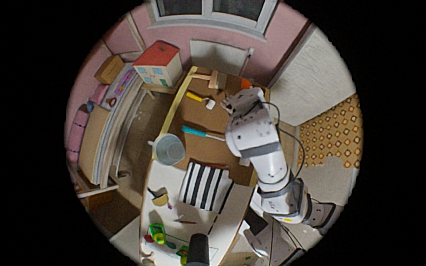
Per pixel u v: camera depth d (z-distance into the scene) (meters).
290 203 0.197
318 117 0.964
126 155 1.158
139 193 1.064
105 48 0.672
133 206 1.001
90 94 0.830
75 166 0.665
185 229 0.379
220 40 0.757
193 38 0.752
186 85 0.546
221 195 0.432
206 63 1.027
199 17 0.573
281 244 0.223
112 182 1.033
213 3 0.418
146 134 1.250
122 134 1.198
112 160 1.111
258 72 1.019
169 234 0.361
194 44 0.786
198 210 0.412
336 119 0.652
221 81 0.540
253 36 0.582
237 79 0.582
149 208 0.388
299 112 1.084
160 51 0.691
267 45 0.651
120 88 0.896
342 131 0.555
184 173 0.447
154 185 0.421
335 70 0.364
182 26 0.634
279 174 0.181
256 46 0.709
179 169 0.449
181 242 0.352
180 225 0.383
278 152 0.169
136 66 0.745
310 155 0.999
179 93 0.531
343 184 0.397
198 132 0.464
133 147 1.194
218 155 0.477
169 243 0.342
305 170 1.009
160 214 0.387
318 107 0.833
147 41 0.802
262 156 0.180
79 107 0.678
